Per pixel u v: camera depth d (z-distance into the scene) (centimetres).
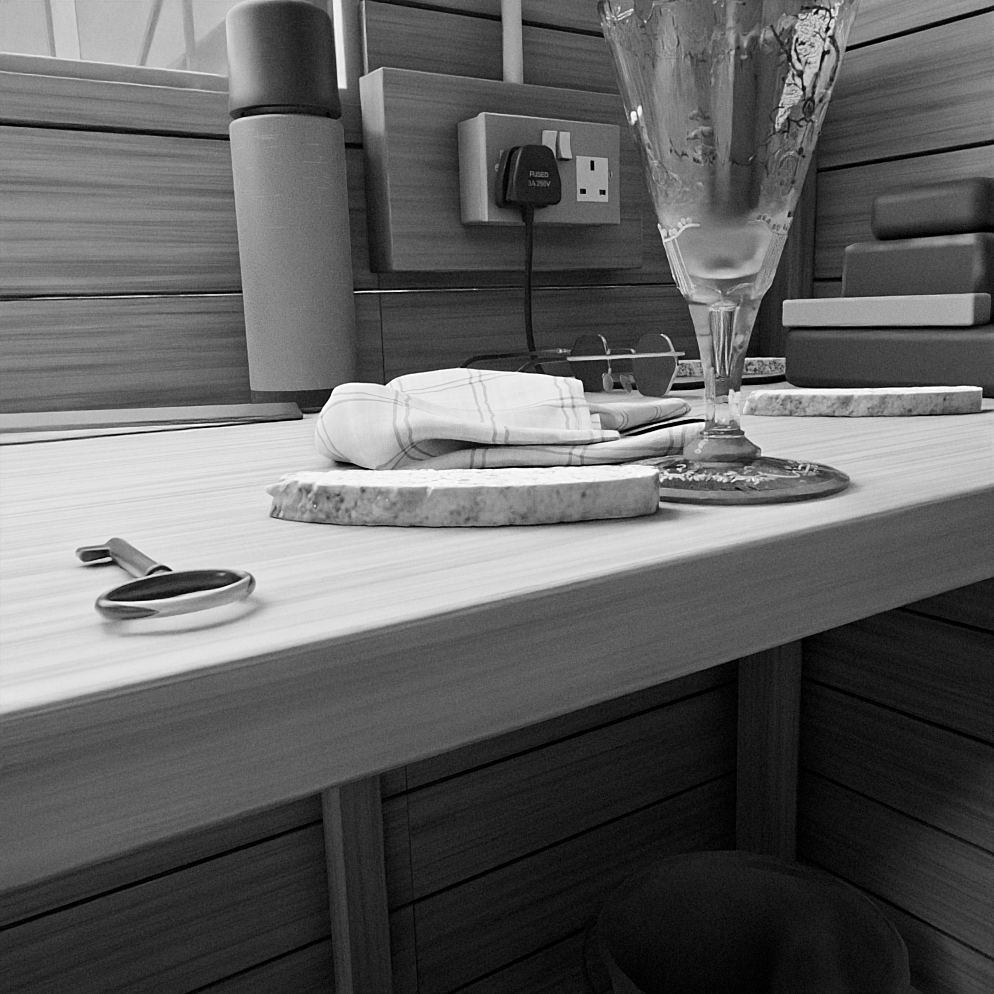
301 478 31.8
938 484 34.0
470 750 98.5
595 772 108.8
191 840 83.2
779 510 30.7
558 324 97.0
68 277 71.6
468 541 28.0
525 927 106.2
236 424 60.9
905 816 110.7
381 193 80.9
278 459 45.3
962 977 107.2
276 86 62.1
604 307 100.0
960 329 61.6
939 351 62.5
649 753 113.2
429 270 83.4
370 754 21.1
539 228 88.7
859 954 83.1
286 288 64.4
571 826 107.9
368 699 20.9
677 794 117.5
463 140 81.9
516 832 103.5
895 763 110.7
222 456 46.9
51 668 18.8
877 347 66.2
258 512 33.2
